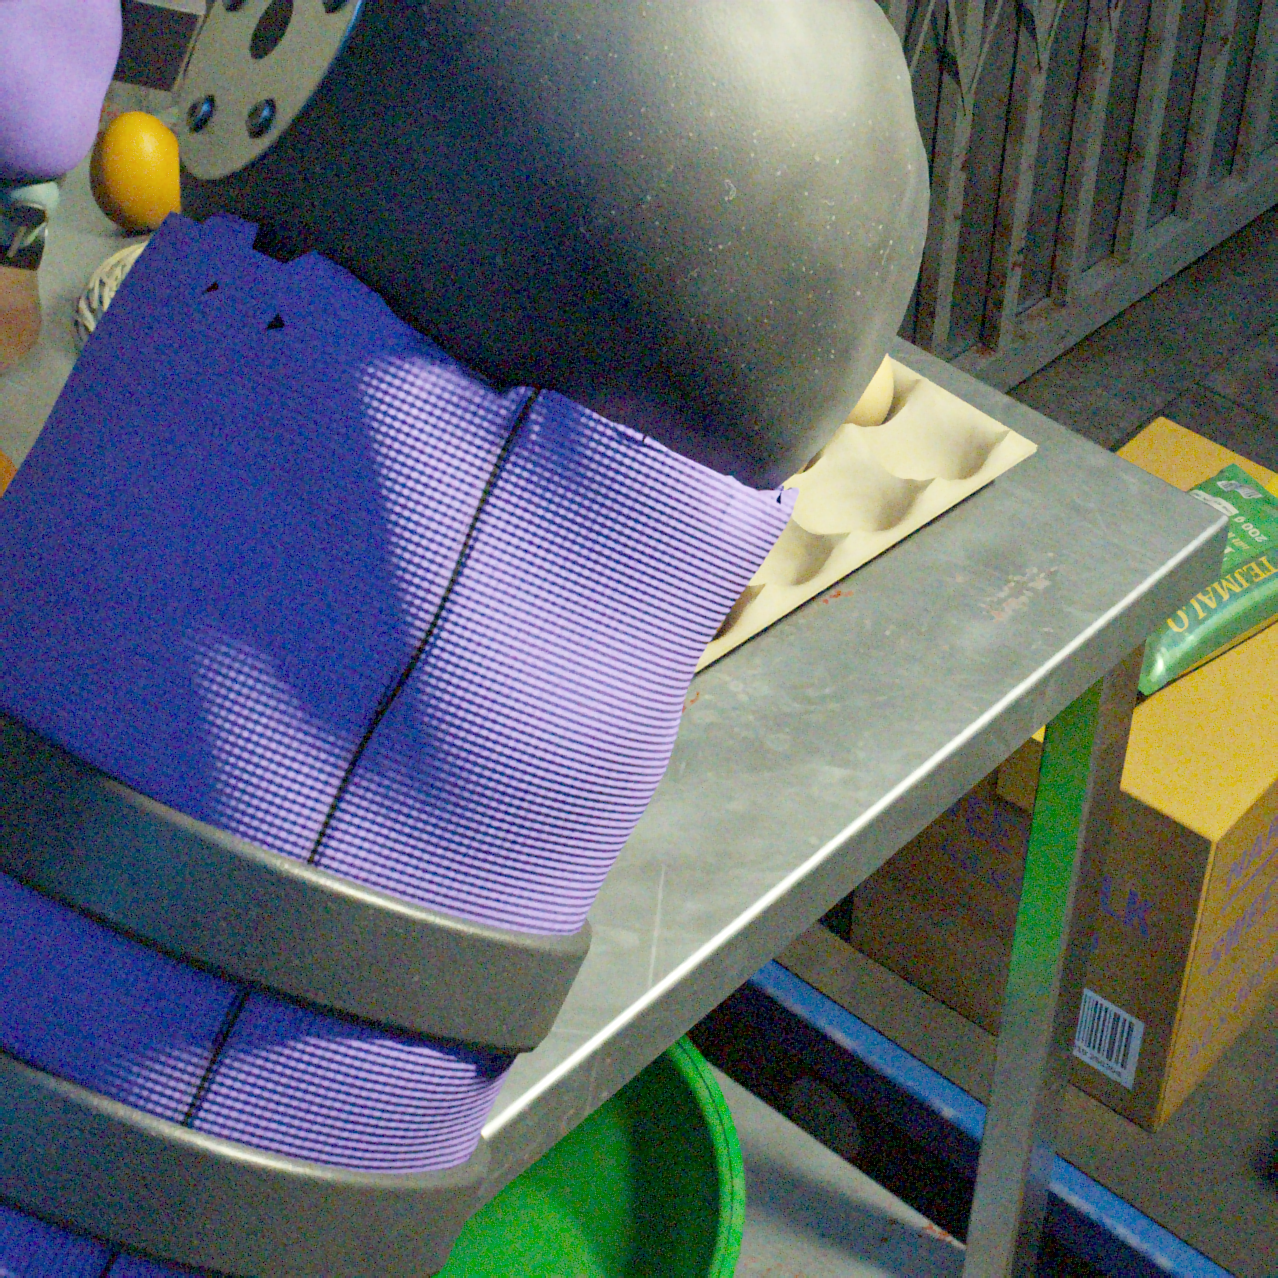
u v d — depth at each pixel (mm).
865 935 1709
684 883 955
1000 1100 1363
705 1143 1395
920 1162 1804
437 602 318
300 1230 323
